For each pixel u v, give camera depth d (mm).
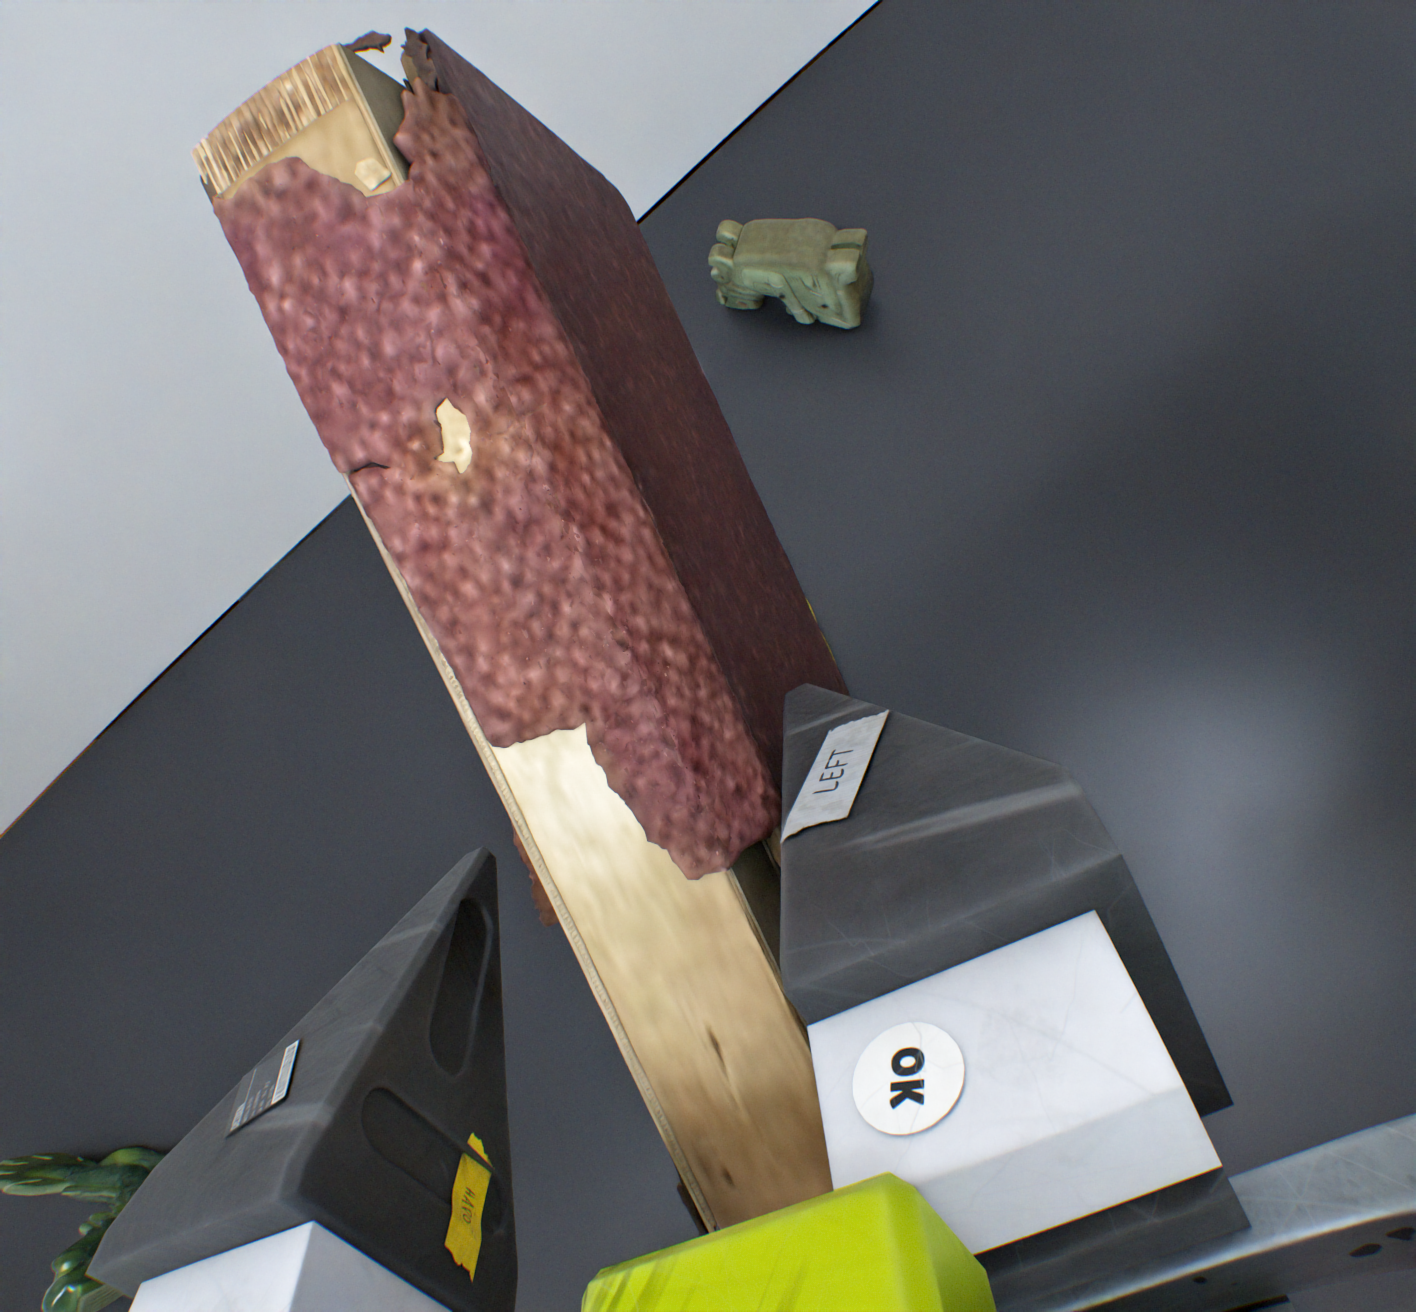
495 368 103
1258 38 348
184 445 395
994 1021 65
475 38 328
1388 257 320
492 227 109
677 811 108
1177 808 316
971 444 363
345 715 449
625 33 358
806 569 378
